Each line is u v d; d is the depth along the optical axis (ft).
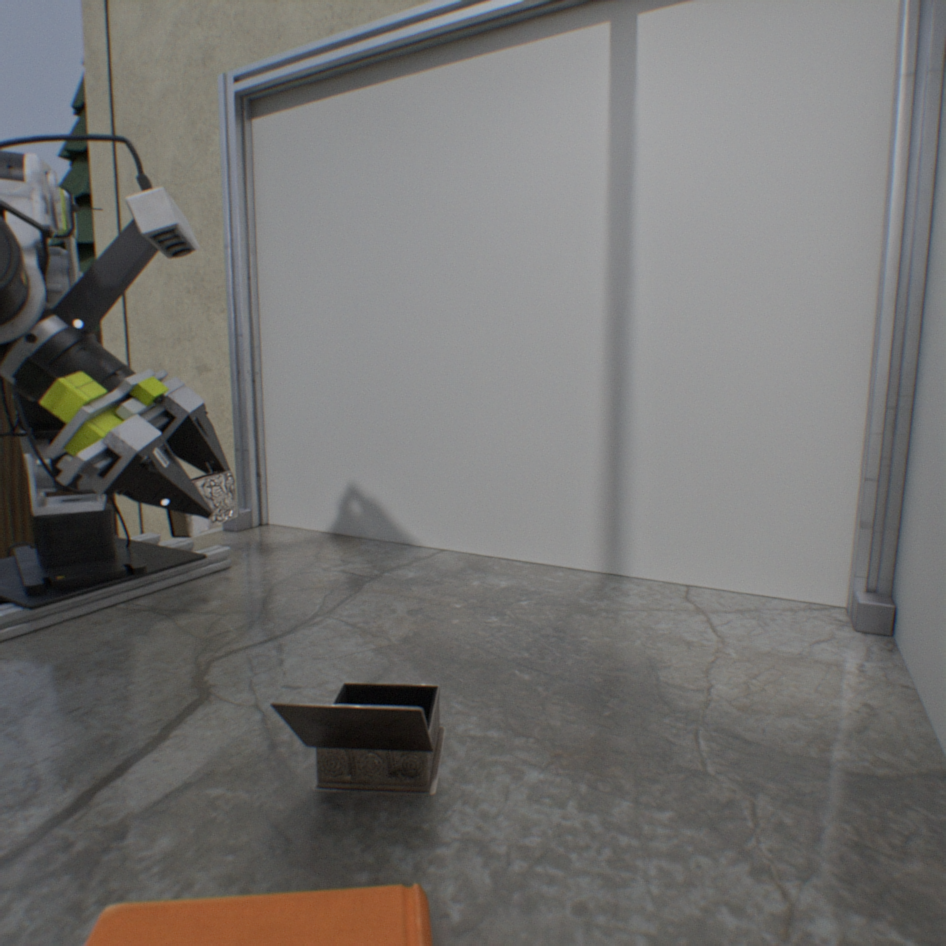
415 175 3.053
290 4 4.083
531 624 2.258
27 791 1.298
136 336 5.332
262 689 1.763
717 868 1.103
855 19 2.140
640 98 2.516
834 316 2.303
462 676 1.852
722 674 1.863
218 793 1.307
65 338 1.295
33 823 1.202
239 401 3.686
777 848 1.150
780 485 2.471
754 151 2.351
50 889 1.041
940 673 1.534
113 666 1.895
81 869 1.088
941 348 1.790
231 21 4.350
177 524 1.428
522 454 2.987
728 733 1.543
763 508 2.513
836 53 2.182
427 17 2.799
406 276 3.156
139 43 4.840
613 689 1.773
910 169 2.052
